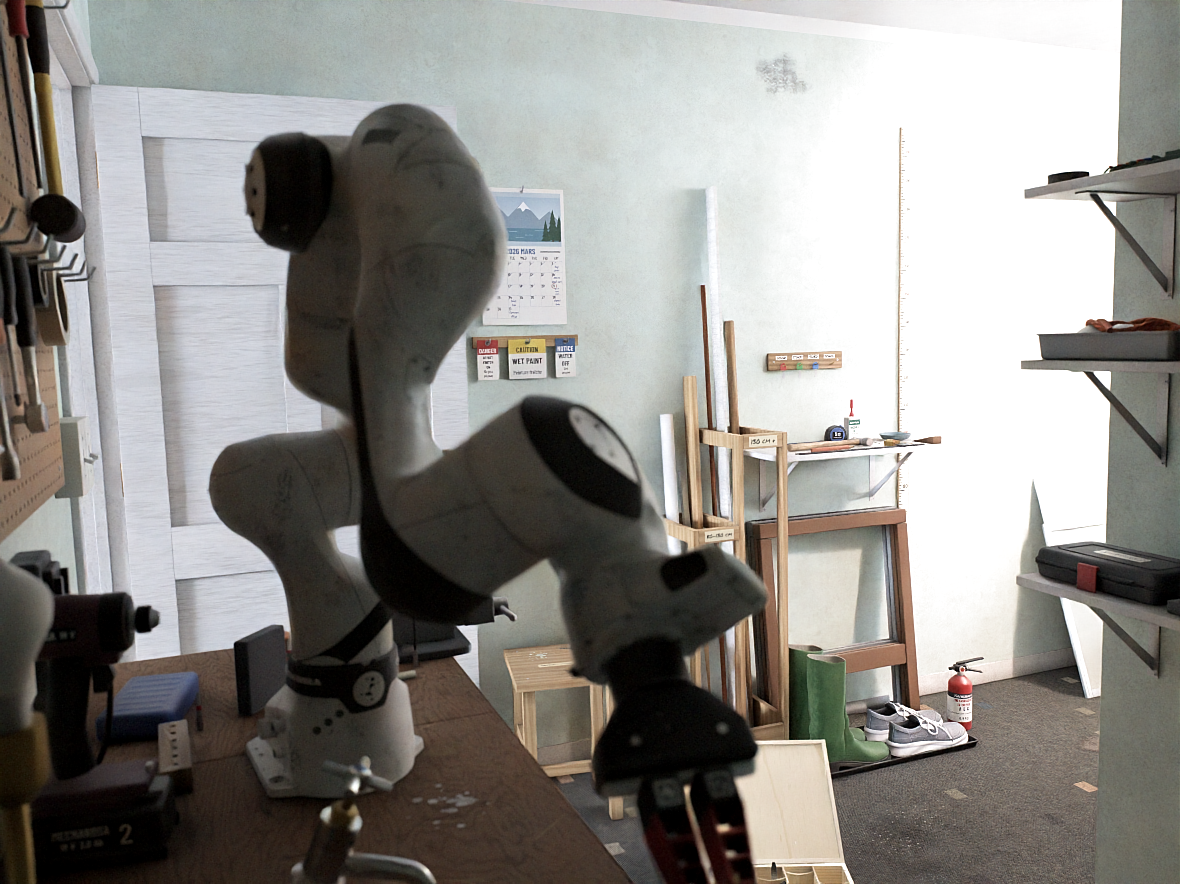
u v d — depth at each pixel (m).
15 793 0.559
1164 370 1.562
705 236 3.166
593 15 2.957
